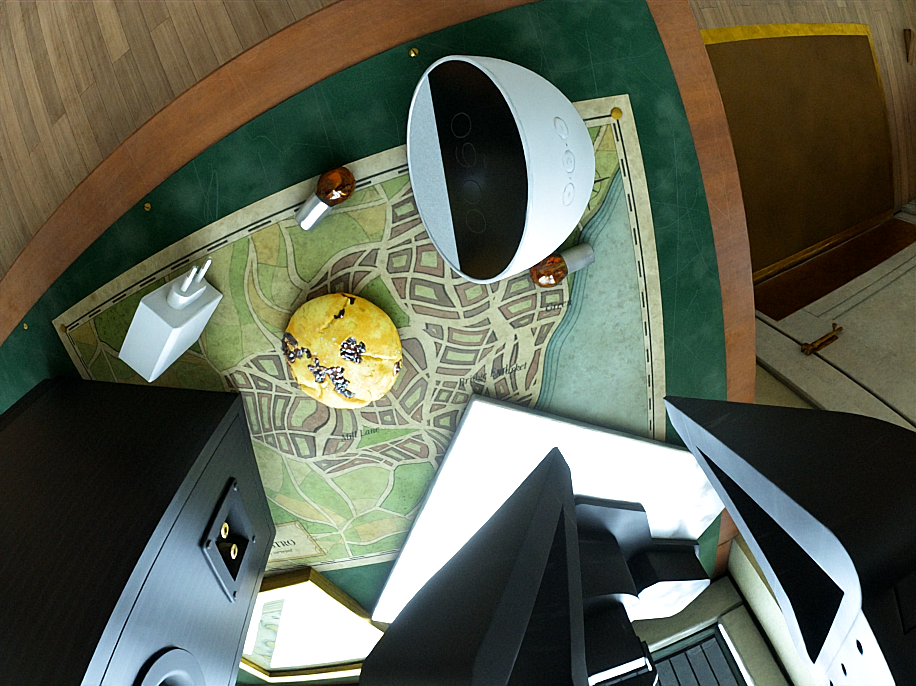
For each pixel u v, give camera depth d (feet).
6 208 2.169
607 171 0.800
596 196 0.824
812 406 1.836
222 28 1.977
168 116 0.661
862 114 2.383
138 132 0.662
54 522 0.469
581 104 0.734
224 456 0.852
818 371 2.025
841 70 2.197
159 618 0.491
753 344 1.039
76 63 1.803
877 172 2.659
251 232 0.796
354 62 0.672
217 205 0.762
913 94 2.186
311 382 0.876
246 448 0.993
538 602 0.258
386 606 1.373
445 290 0.894
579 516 1.167
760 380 2.224
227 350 0.910
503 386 1.013
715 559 1.559
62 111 1.956
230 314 0.871
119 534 0.503
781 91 2.360
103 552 0.460
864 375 1.775
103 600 0.387
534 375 1.007
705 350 1.023
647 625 1.643
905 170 2.638
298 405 0.992
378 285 0.876
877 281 2.334
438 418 1.040
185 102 0.655
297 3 1.983
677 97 0.727
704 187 0.830
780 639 1.120
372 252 0.843
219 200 0.758
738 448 0.186
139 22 1.799
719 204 0.850
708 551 1.509
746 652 1.262
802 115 2.447
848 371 1.877
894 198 2.798
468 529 1.188
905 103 2.259
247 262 0.824
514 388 1.018
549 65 0.695
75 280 0.778
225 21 1.956
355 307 0.830
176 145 0.694
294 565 1.286
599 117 0.747
